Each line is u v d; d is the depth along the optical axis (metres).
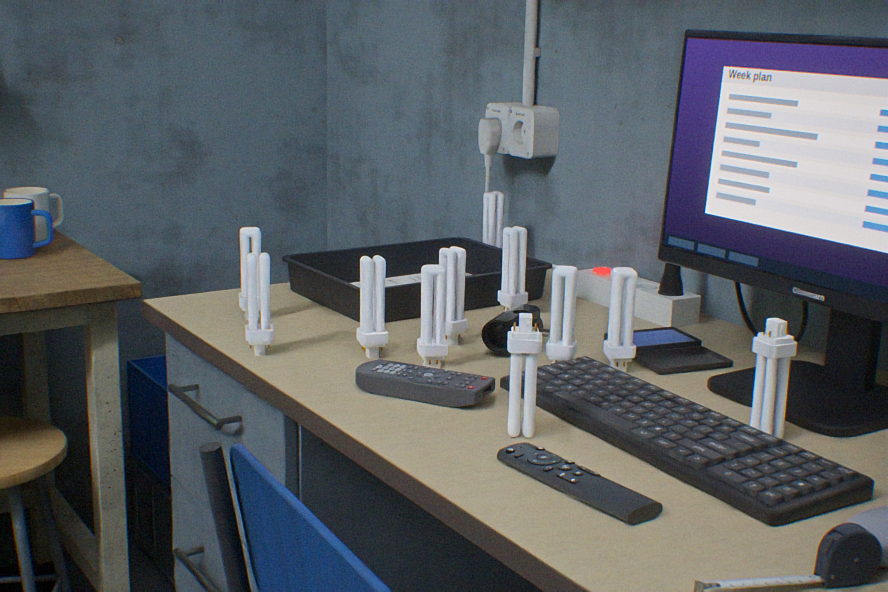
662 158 1.796
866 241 1.264
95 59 2.393
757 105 1.381
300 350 1.532
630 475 1.149
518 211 2.123
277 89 2.623
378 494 1.546
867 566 0.935
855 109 1.268
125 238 2.508
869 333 1.364
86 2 2.359
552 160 2.023
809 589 0.931
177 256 2.581
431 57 2.306
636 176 1.850
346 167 2.653
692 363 1.502
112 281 1.918
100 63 2.400
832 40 1.289
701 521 1.050
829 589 0.932
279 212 2.692
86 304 1.919
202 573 1.664
